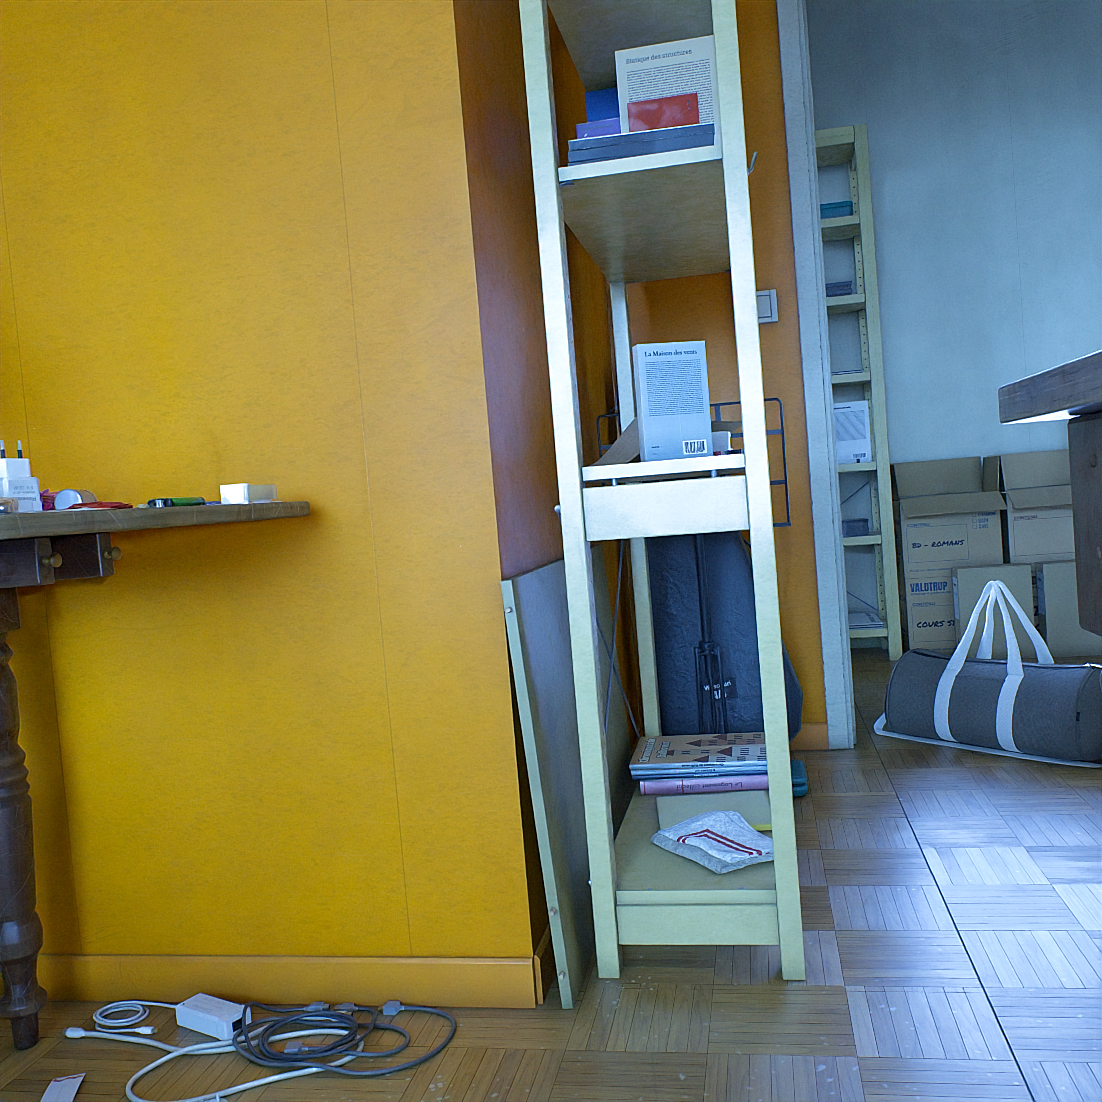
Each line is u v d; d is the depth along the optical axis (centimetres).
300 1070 131.5
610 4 170.2
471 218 140.1
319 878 149.9
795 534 267.0
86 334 151.8
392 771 146.7
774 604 143.4
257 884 151.8
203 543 150.2
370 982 148.4
